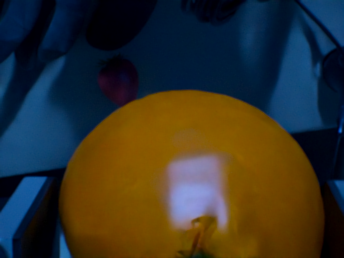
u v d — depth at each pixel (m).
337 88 0.371
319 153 0.541
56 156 0.508
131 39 0.403
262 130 0.158
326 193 0.167
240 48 0.392
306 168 0.162
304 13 0.364
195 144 0.151
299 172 0.159
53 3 0.398
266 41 0.384
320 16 0.363
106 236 0.150
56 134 0.490
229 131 0.154
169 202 0.146
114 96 0.407
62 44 0.403
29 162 0.522
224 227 0.144
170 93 0.167
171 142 0.152
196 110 0.158
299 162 0.161
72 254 0.162
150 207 0.147
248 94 0.415
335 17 0.361
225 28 0.385
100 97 0.451
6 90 0.472
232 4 0.260
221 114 0.157
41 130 0.492
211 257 0.145
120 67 0.403
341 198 0.156
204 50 0.400
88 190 0.154
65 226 0.161
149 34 0.403
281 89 0.405
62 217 0.163
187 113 0.157
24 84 0.462
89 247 0.154
